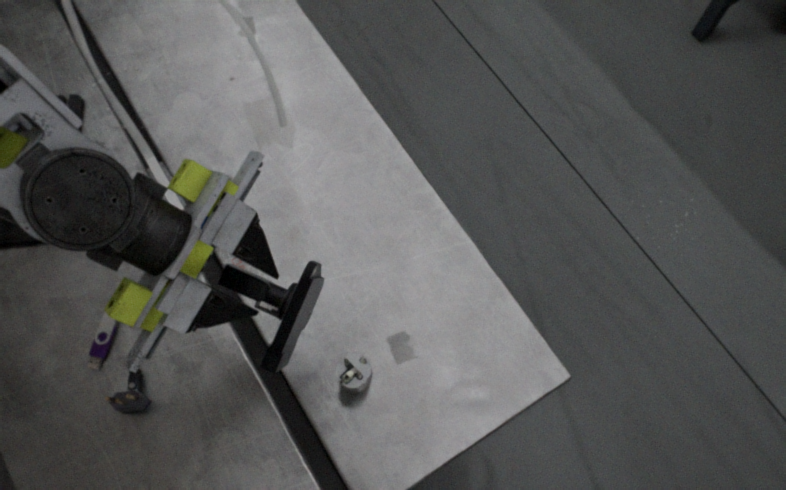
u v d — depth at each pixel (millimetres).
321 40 903
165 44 901
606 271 1575
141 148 855
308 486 681
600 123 1736
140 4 929
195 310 516
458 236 789
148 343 509
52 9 926
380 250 782
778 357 1493
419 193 811
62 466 689
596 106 1756
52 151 403
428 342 739
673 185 1664
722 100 1762
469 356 733
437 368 727
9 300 760
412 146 1711
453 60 1816
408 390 718
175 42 902
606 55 1821
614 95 1769
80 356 734
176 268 490
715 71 1798
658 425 1436
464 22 1867
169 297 501
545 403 1455
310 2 1898
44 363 731
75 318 751
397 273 771
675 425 1436
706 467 1402
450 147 1709
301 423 723
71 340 741
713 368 1484
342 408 711
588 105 1757
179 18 919
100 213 385
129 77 880
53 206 370
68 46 901
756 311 1535
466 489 1387
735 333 1515
